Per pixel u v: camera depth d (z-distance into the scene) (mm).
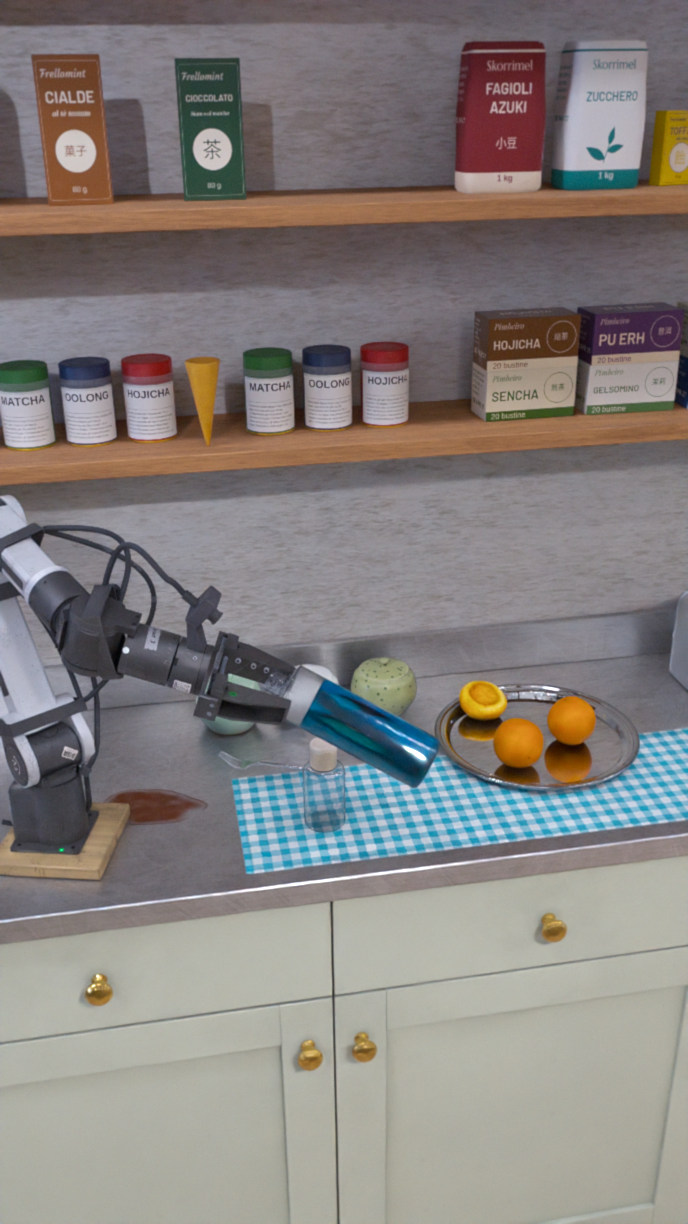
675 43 1495
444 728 1649
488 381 1503
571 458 1722
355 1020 1471
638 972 1528
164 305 1519
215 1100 1497
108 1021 1397
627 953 1515
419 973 1456
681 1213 1770
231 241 1499
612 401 1550
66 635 1163
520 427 1501
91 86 1255
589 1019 1560
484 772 1537
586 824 1446
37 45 1364
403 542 1731
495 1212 1699
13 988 1349
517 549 1772
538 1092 1604
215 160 1318
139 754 1619
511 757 1535
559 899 1446
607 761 1579
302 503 1674
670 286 1635
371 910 1398
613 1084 1625
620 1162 1702
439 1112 1585
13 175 1419
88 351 1526
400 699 1672
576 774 1549
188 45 1393
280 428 1482
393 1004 1471
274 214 1265
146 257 1489
